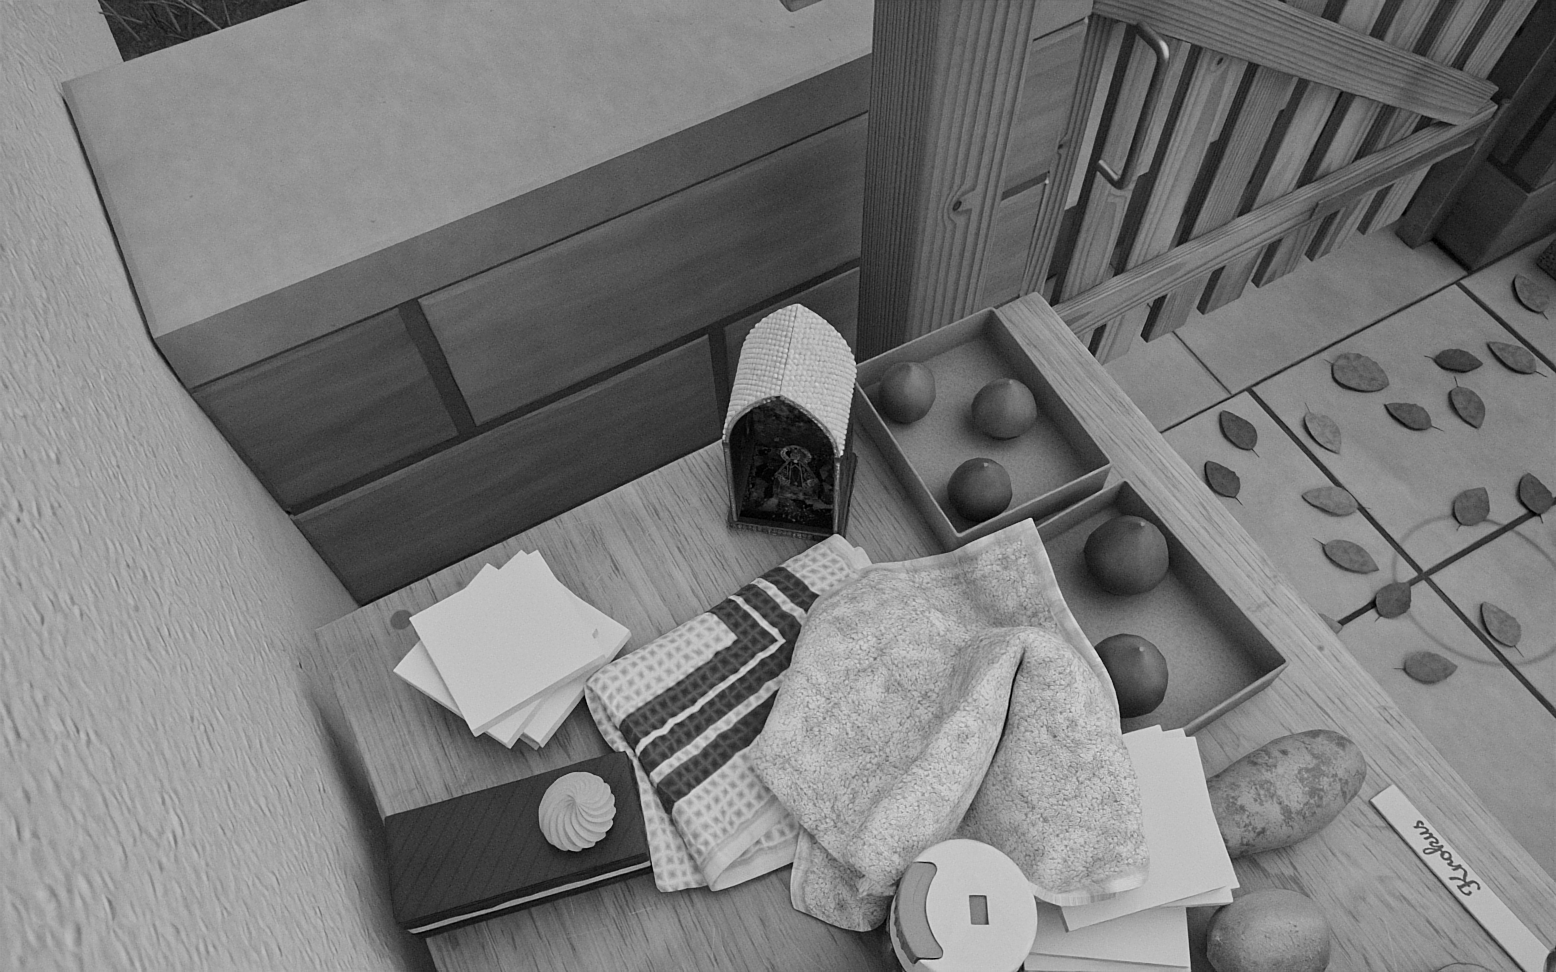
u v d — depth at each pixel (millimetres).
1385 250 1884
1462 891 586
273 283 743
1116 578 642
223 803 462
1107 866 533
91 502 479
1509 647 1546
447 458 950
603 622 651
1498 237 1789
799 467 678
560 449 1017
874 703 603
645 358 982
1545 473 1673
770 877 600
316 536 946
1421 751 623
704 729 620
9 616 357
